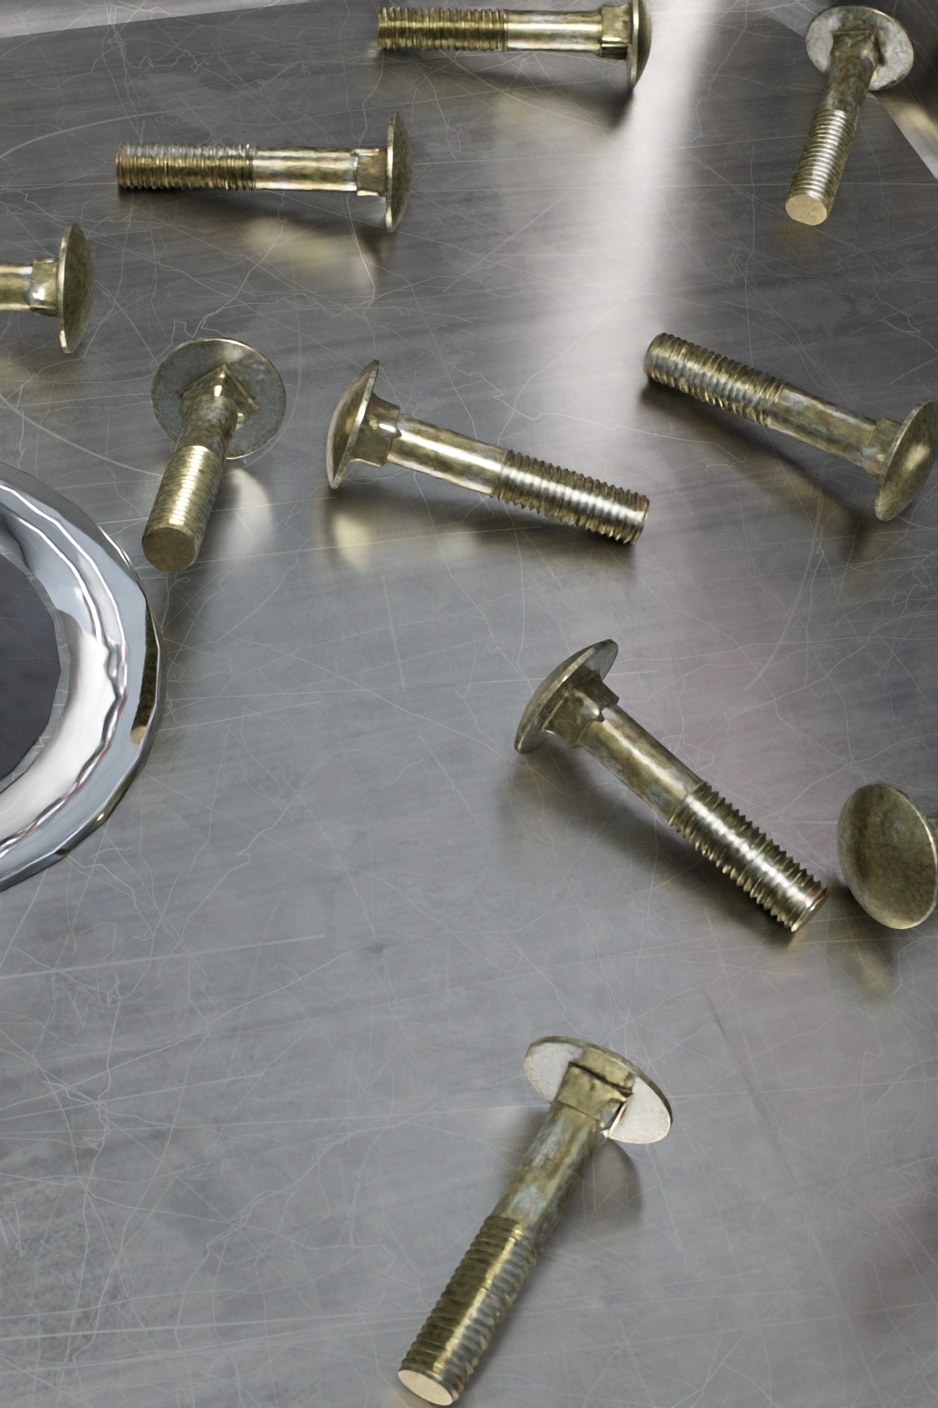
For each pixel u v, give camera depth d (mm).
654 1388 337
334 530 421
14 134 470
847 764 407
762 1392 338
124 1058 355
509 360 451
